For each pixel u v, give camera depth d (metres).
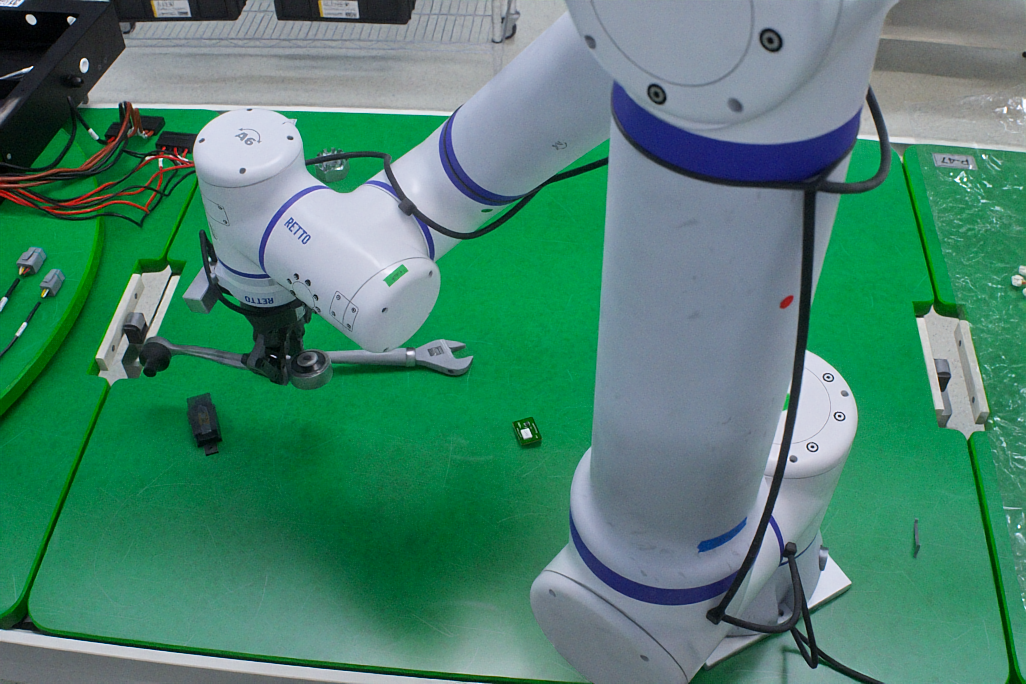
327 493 1.250
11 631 1.131
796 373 0.591
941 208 1.578
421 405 1.336
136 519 1.225
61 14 1.780
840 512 1.226
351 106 3.081
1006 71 3.216
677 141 0.509
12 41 1.846
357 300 0.905
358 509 1.235
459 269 1.495
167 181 1.625
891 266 1.495
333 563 1.187
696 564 0.786
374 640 1.125
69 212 1.519
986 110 3.073
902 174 1.631
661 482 0.715
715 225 0.537
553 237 1.536
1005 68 3.227
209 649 1.117
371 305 0.900
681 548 0.774
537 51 0.796
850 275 1.483
